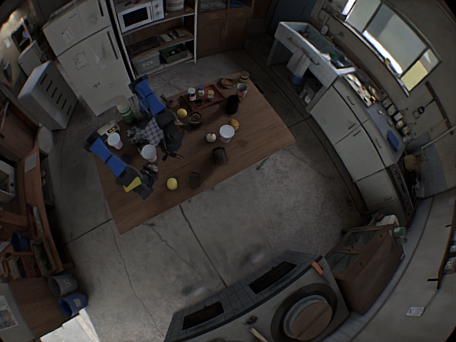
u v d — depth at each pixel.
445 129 0.766
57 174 1.615
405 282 0.713
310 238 1.750
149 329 1.281
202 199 1.758
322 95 1.838
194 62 2.234
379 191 1.601
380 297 0.829
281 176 1.916
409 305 0.482
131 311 1.321
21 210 1.135
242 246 1.666
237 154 1.166
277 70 2.359
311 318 0.840
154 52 1.878
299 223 1.787
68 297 1.016
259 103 1.309
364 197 1.865
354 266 1.045
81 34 0.871
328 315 0.848
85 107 1.914
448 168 0.832
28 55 1.140
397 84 1.203
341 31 1.433
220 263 1.597
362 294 0.858
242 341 0.840
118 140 1.006
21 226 0.994
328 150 2.095
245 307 1.000
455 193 0.695
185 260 1.570
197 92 1.274
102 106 1.786
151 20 1.333
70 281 1.178
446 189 0.896
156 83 2.111
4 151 0.959
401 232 0.920
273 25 2.504
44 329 0.493
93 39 1.004
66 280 1.126
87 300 1.250
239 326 0.879
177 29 1.820
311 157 2.030
